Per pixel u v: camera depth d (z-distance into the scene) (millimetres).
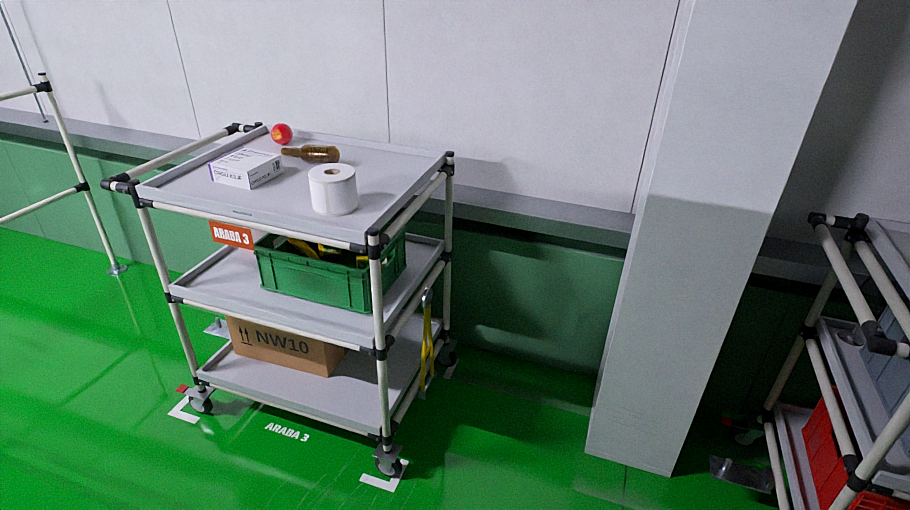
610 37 1683
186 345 1834
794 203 1750
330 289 1618
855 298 1152
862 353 1508
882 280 1266
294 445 1925
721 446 1971
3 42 2579
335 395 1846
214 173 1579
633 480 1840
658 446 1794
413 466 1864
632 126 1798
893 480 1162
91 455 1868
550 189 2014
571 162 1933
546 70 1799
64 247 3024
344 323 1590
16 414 2011
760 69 1148
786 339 1874
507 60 1826
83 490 1753
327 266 1563
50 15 2396
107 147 2476
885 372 1384
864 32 1467
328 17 1962
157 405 2066
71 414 2018
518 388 2192
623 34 1667
